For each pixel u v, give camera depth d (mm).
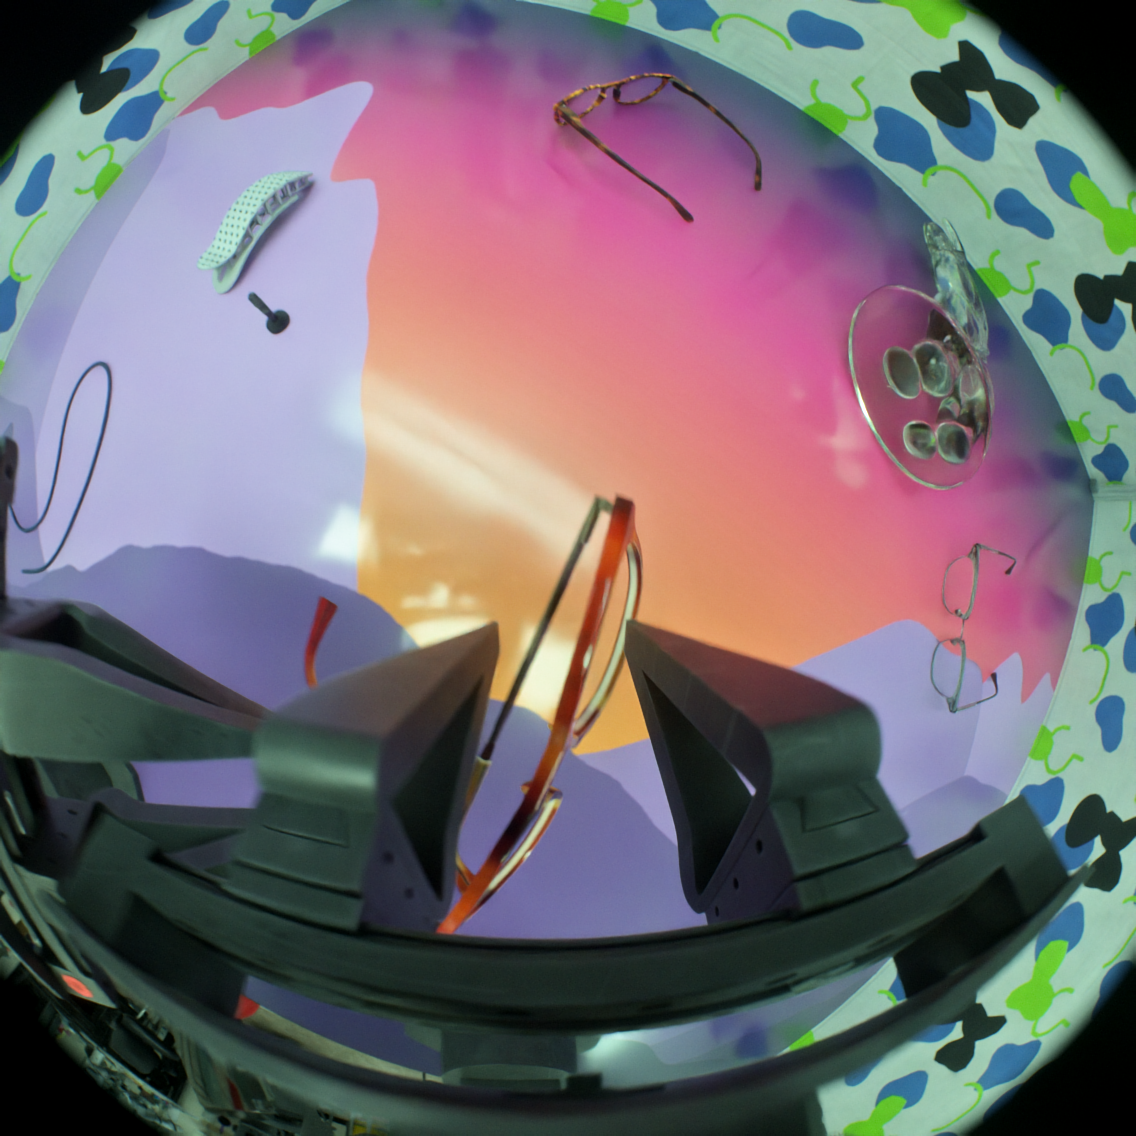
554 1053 234
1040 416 337
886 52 116
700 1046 329
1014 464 327
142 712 54
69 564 227
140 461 235
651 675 105
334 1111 1074
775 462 288
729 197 275
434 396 261
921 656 316
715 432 282
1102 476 336
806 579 295
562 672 279
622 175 265
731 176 274
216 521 248
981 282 317
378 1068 1228
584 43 248
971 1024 139
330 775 50
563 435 272
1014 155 115
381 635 266
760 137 275
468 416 265
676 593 285
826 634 300
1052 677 364
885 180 294
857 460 297
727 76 267
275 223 236
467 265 258
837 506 296
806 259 285
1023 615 340
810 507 293
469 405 264
